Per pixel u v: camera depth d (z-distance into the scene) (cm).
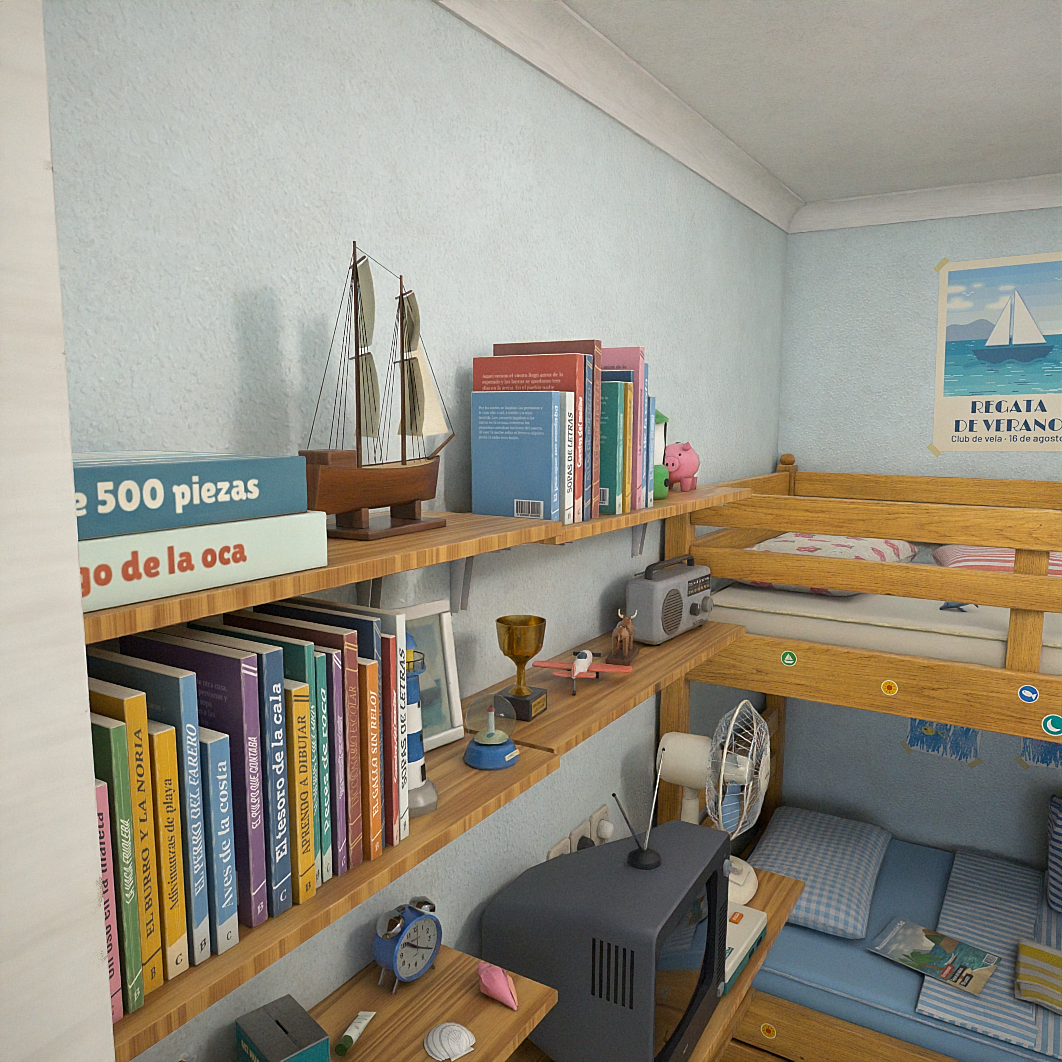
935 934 221.5
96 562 59.7
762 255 260.8
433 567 134.5
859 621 191.6
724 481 247.2
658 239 196.2
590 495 130.0
